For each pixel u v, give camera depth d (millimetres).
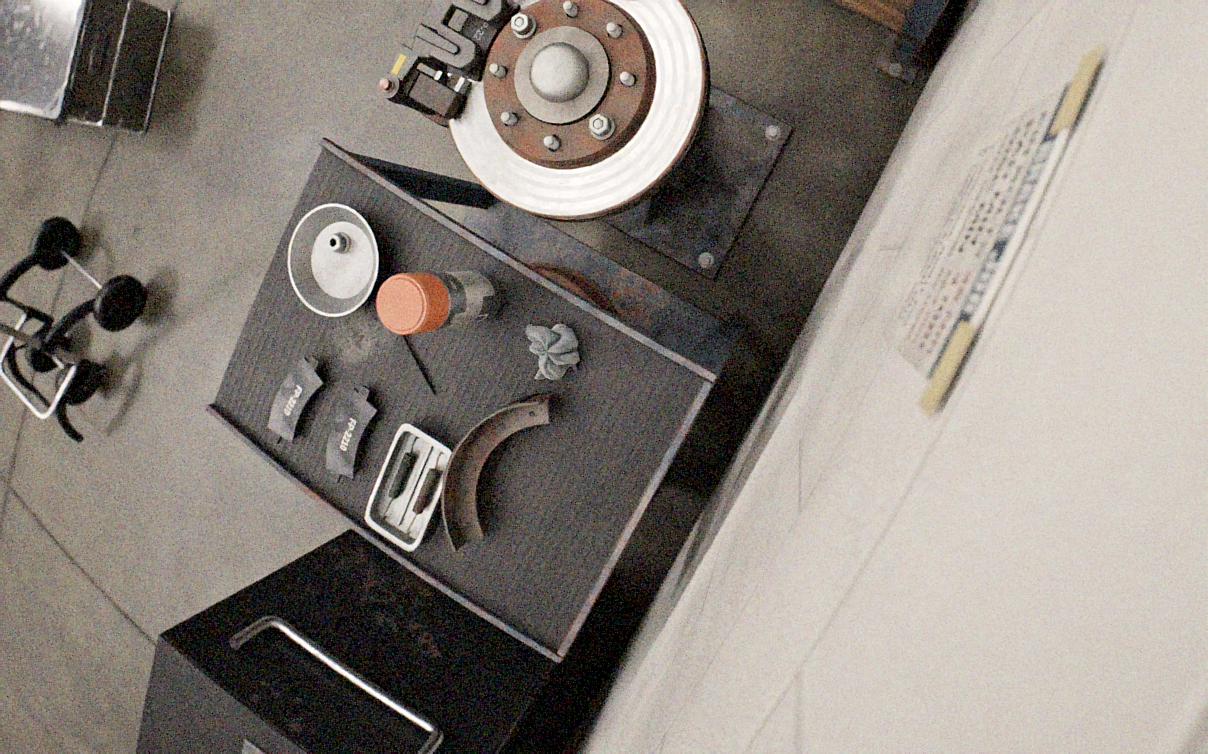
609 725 851
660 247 1702
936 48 1743
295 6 1850
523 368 901
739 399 1660
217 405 914
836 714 200
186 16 1872
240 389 915
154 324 1754
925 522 233
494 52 886
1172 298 153
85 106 1583
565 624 854
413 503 880
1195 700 79
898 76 1730
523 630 852
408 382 906
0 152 1867
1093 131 275
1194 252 153
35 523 1690
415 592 1114
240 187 1791
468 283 833
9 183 1848
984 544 180
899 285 579
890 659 190
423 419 898
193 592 1645
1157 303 159
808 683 244
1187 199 169
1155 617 100
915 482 269
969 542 190
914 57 1640
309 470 895
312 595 955
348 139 1789
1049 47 445
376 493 865
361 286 913
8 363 1571
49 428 1730
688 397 888
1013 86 511
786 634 316
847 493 367
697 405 873
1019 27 621
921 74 1736
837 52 1753
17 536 1686
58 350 1508
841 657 229
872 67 1744
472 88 906
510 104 876
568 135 868
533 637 849
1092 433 158
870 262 907
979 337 292
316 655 820
